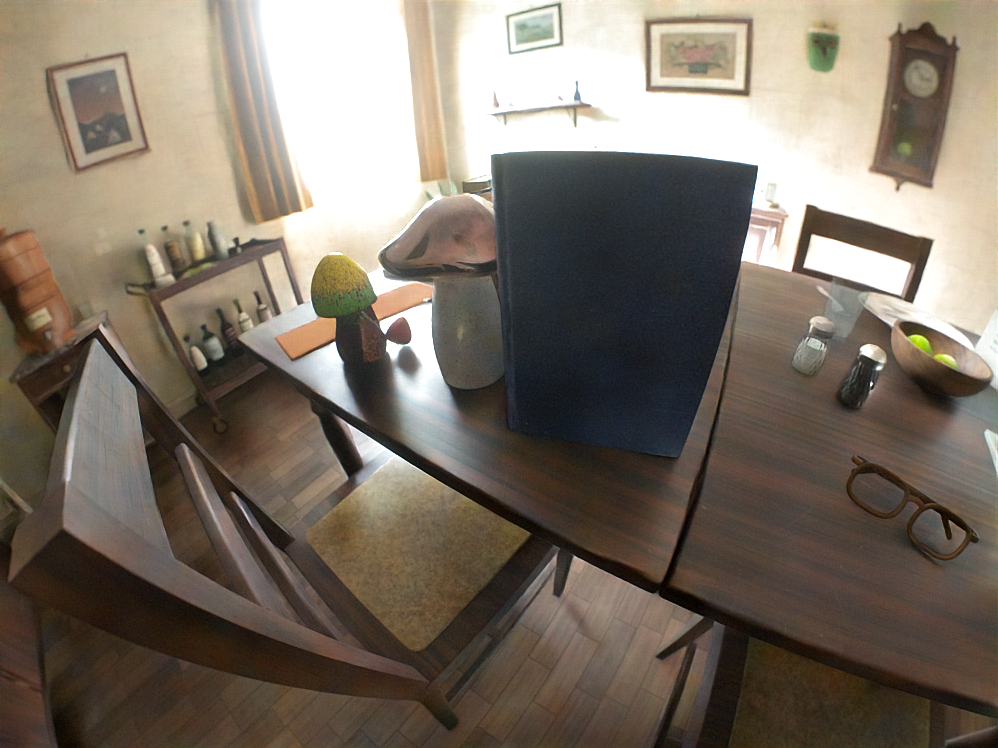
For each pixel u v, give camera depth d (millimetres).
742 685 322
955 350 305
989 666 78
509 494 274
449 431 339
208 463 410
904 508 197
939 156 836
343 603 476
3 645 346
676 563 212
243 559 258
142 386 316
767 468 263
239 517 410
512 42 1829
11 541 864
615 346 246
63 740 368
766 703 293
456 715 636
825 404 317
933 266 1098
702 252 188
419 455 316
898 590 149
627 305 225
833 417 299
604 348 250
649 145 1804
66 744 364
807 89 1114
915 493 182
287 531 562
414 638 431
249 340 558
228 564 241
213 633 129
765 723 274
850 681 274
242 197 1589
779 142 1359
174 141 1180
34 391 782
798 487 241
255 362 1657
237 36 1079
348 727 602
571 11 1526
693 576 201
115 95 856
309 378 436
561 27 1612
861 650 130
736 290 591
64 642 605
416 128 2265
